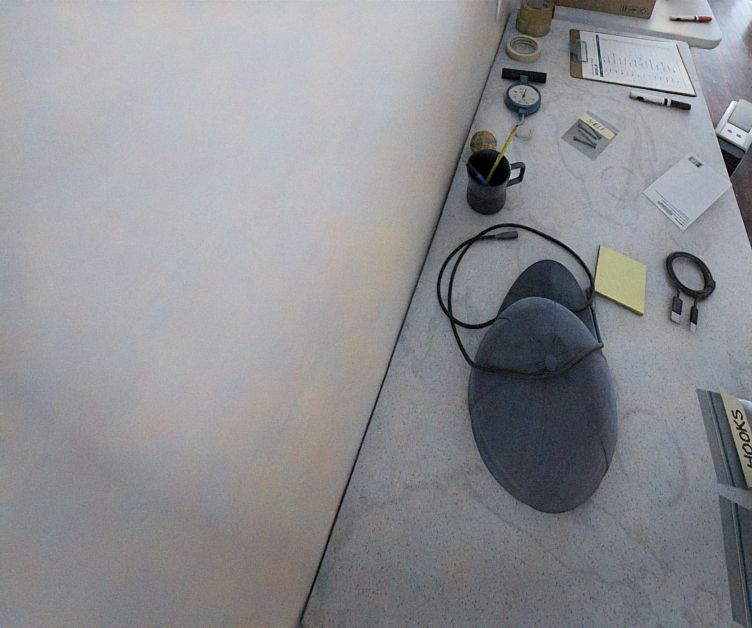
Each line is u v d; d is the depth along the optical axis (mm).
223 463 232
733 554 432
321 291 319
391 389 538
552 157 855
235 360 227
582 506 458
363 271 403
